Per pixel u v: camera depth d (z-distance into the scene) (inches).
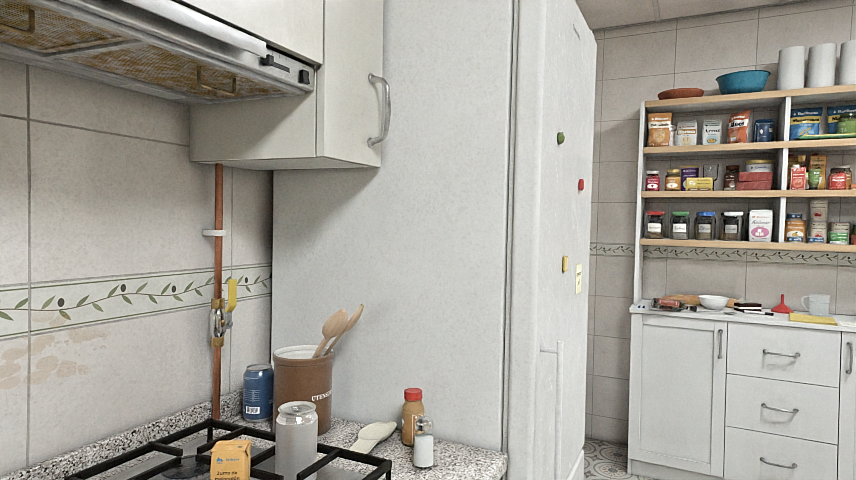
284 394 42.69
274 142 39.63
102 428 37.84
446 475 37.20
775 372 104.15
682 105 117.36
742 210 120.23
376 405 46.23
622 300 131.20
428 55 43.46
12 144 32.39
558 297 47.12
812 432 101.99
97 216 36.95
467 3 41.96
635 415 114.89
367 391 46.59
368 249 46.26
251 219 49.61
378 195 45.72
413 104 44.13
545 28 39.87
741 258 120.50
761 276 119.00
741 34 119.74
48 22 26.14
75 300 35.85
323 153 37.87
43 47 30.09
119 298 38.52
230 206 47.33
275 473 34.66
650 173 118.00
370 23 42.68
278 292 50.54
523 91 40.22
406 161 44.51
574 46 49.44
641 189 118.29
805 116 112.23
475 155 41.93
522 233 40.47
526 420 40.65
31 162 33.30
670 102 115.01
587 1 115.78
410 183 44.40
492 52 41.18
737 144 110.00
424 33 43.57
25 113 32.95
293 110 38.83
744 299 120.44
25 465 33.69
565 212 48.59
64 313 35.27
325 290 48.26
